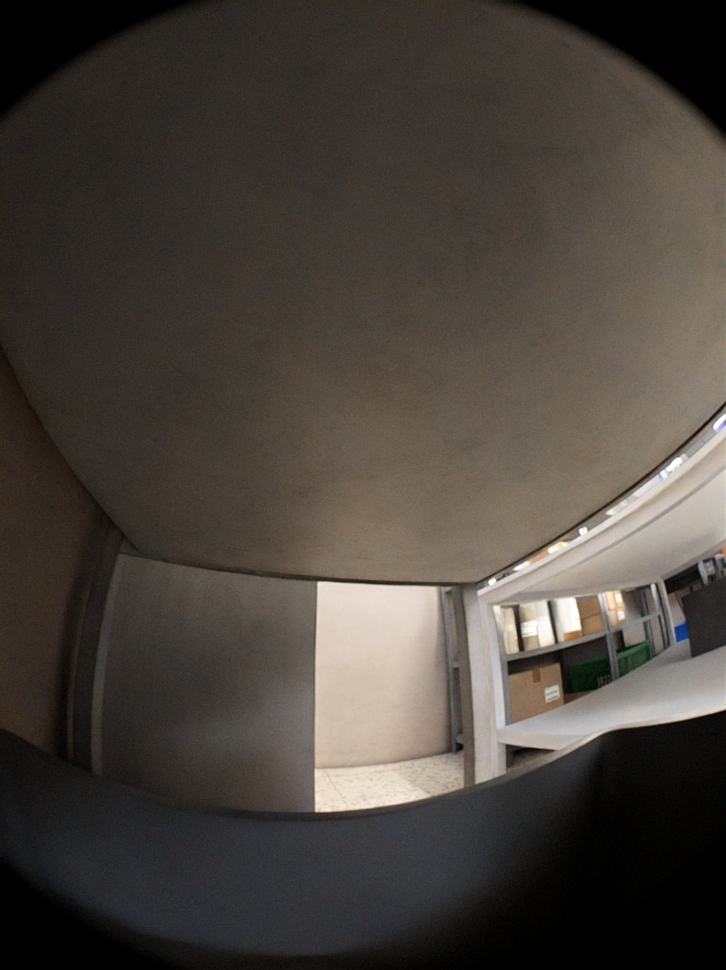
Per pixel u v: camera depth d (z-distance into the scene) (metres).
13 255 0.067
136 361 0.154
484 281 0.122
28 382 0.146
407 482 0.271
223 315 0.138
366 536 0.368
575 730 0.565
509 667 1.536
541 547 0.423
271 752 0.429
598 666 1.585
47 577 0.311
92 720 0.285
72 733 0.282
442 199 0.090
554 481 0.270
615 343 0.137
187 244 0.102
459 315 0.140
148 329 0.137
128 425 0.200
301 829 0.084
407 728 1.257
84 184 0.058
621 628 1.331
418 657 1.478
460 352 0.159
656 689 0.578
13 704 0.171
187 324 0.139
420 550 0.411
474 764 0.387
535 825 0.090
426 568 0.480
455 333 0.149
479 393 0.184
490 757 0.395
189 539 0.384
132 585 0.522
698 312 0.096
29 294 0.093
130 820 0.061
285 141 0.068
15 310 0.097
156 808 0.071
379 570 0.482
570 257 0.101
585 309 0.124
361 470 0.256
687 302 0.094
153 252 0.101
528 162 0.067
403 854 0.080
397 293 0.132
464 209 0.093
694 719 0.070
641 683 0.744
